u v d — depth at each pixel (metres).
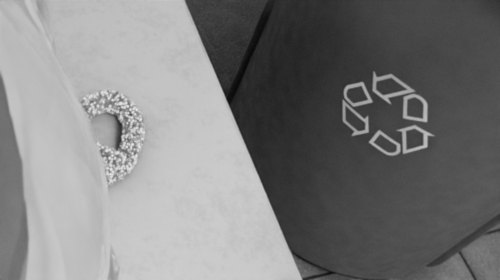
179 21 0.464
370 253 1.175
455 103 0.847
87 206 0.074
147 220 0.360
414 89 0.863
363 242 1.148
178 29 0.459
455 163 0.932
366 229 1.114
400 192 1.013
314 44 0.967
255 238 0.376
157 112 0.408
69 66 0.407
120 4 0.455
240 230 0.376
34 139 0.063
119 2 0.456
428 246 1.162
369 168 1.000
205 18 1.592
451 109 0.856
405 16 0.812
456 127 0.876
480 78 0.805
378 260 1.196
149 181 0.375
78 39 0.423
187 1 1.608
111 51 0.426
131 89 0.412
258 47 1.195
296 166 1.104
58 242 0.063
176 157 0.392
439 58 0.814
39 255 0.058
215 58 1.520
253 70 1.196
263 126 1.150
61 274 0.064
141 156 0.384
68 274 0.065
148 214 0.362
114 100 0.388
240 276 0.358
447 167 0.942
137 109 0.391
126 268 0.339
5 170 0.054
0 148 0.054
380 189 1.023
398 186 1.003
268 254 0.372
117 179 0.364
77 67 0.408
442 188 0.984
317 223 1.155
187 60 0.444
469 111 0.848
